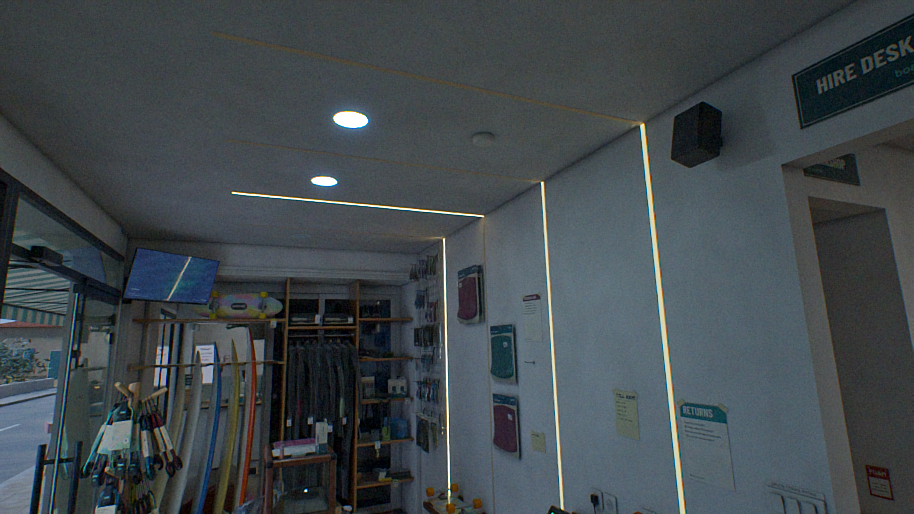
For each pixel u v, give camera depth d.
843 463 1.470
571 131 2.278
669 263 2.036
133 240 4.162
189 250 4.325
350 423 4.655
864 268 2.492
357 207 3.430
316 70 1.720
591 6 1.428
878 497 2.389
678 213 2.005
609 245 2.389
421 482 4.766
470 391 3.811
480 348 3.682
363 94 1.893
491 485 3.409
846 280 2.565
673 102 2.024
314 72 1.732
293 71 1.723
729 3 1.431
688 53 1.678
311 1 1.377
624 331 2.263
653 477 2.059
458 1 1.393
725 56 1.701
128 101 1.898
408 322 5.247
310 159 2.532
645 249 2.165
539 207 3.004
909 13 1.314
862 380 2.476
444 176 2.843
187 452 4.038
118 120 2.051
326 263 4.801
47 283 5.343
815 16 1.500
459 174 2.816
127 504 2.972
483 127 2.211
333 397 4.447
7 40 1.511
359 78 1.779
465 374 3.916
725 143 1.817
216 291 4.441
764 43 1.632
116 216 3.494
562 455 2.659
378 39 1.555
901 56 1.322
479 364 3.684
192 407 4.247
